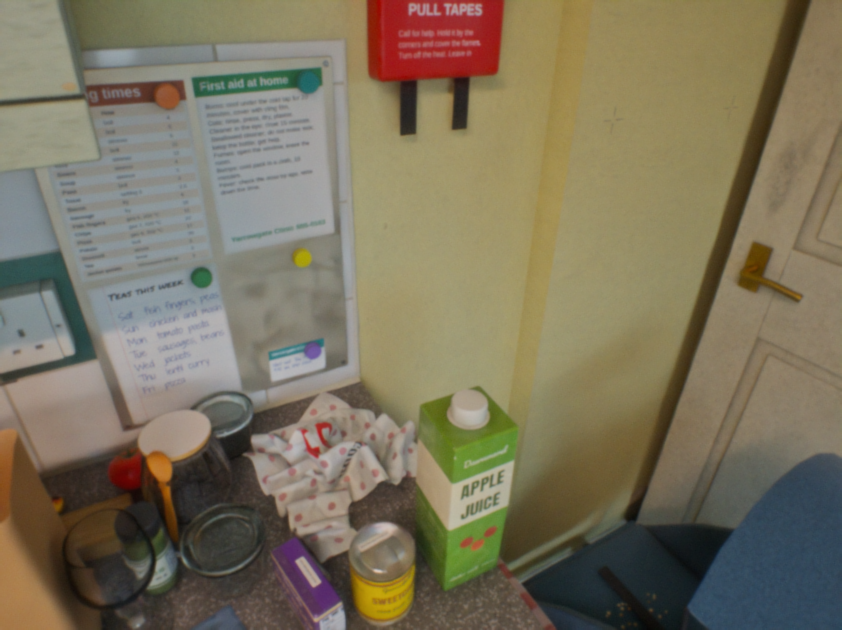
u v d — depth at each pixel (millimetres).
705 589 647
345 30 645
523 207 916
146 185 604
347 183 732
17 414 659
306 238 732
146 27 548
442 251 875
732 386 1209
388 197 781
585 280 993
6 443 454
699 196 1046
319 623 504
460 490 509
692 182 1014
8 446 456
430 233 847
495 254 935
